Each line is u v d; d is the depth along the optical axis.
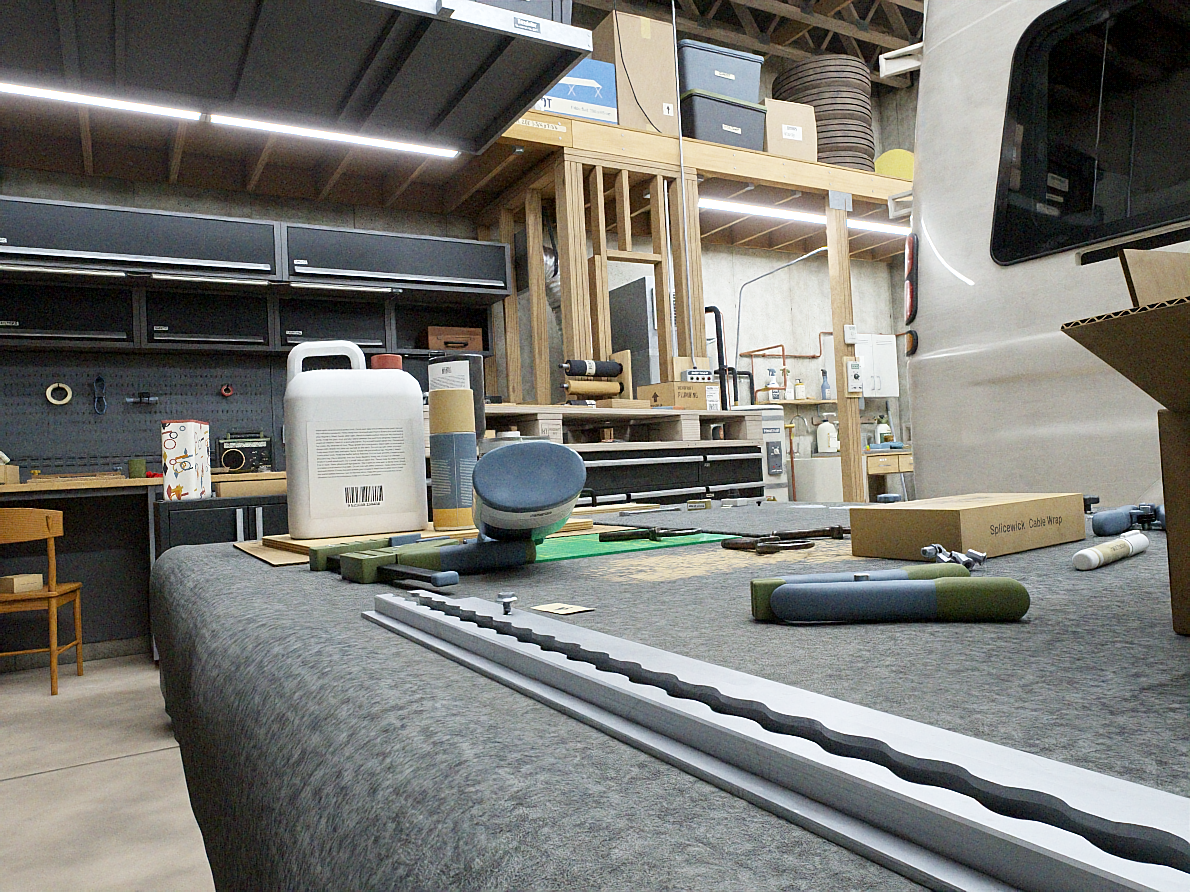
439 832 0.246
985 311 2.586
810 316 7.161
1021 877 0.177
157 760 2.742
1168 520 0.411
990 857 0.183
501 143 4.663
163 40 3.119
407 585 0.740
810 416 7.100
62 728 3.173
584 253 4.563
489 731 0.312
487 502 0.709
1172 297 0.434
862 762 0.226
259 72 3.401
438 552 0.786
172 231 4.189
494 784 0.261
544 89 3.541
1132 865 0.164
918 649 0.406
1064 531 0.793
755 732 0.256
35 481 3.894
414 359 5.123
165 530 2.940
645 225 6.306
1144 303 0.425
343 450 1.158
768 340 6.910
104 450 4.441
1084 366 2.315
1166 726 0.281
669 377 4.802
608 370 4.429
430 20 2.972
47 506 4.355
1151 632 0.416
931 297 2.770
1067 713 0.299
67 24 2.854
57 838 2.164
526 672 0.383
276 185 4.988
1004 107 2.564
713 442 3.678
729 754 0.259
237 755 0.452
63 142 4.455
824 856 0.203
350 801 0.298
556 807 0.239
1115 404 2.256
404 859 0.247
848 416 5.504
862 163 5.976
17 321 4.118
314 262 4.528
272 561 0.986
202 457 3.134
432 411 1.175
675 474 3.511
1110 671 0.350
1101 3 2.324
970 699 0.322
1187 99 3.681
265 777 0.391
